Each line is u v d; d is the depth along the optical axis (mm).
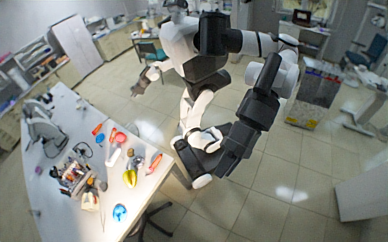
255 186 1243
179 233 1040
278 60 252
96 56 3713
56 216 543
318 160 1252
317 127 1532
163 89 2495
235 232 987
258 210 1081
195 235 1016
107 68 3733
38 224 490
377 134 1196
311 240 767
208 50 423
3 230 818
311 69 1108
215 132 1342
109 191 664
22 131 1204
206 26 395
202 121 1895
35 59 2370
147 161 777
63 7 2452
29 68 2303
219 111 1972
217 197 1236
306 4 2132
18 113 2034
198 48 489
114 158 791
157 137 1816
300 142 1453
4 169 1635
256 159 1434
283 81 265
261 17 2898
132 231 702
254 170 1356
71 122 1125
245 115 279
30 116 788
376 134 1202
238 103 2026
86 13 3100
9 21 1468
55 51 2791
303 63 1226
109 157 819
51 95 1595
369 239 546
